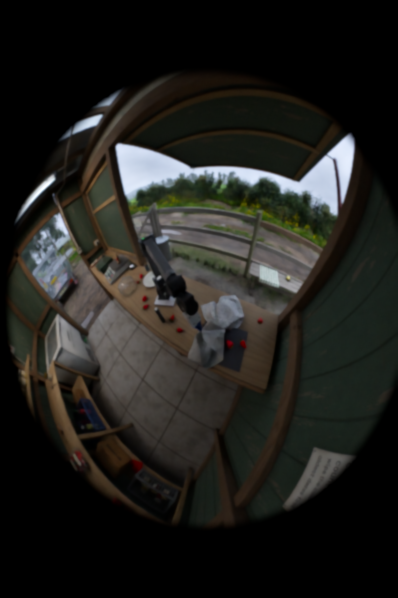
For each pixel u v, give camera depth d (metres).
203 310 0.745
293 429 0.187
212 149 0.570
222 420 0.920
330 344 0.224
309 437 0.107
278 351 0.637
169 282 0.405
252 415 0.521
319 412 0.137
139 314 0.728
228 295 0.820
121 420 0.763
